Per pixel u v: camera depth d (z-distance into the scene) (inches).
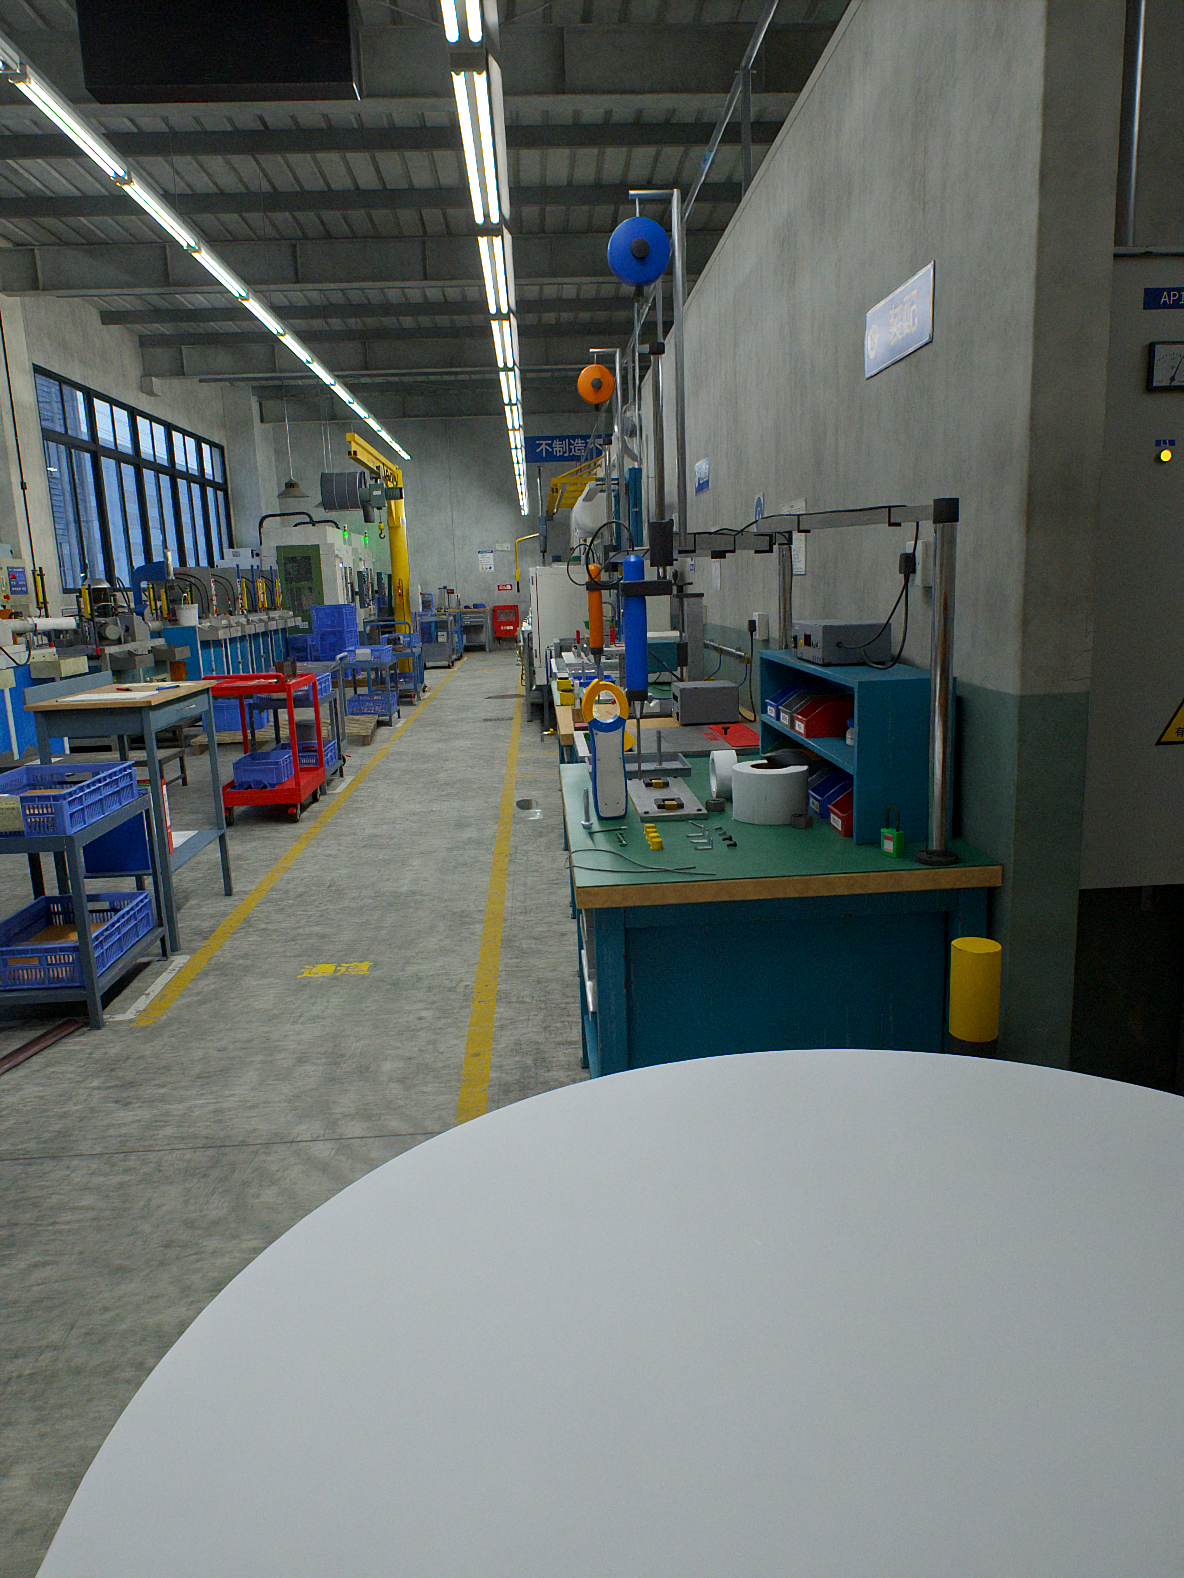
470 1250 37.14
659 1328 32.91
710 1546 25.43
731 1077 49.17
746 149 145.21
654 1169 41.79
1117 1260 35.26
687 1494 26.91
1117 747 76.13
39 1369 73.64
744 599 150.55
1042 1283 34.28
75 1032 130.82
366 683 569.49
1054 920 69.13
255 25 109.89
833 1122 44.79
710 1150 43.00
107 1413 69.44
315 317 537.85
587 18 273.57
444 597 816.43
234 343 587.10
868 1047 74.50
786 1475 27.36
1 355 413.34
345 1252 37.32
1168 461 72.36
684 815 84.55
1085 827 77.17
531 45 265.57
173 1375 31.70
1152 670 75.17
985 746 71.30
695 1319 33.25
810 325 109.31
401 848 216.55
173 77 110.38
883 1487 26.88
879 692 73.10
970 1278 34.66
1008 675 67.29
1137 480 72.49
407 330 591.13
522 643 411.82
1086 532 64.29
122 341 559.35
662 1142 43.76
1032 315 61.79
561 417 807.63
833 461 103.49
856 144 91.85
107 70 109.89
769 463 130.89
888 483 87.98
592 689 83.85
